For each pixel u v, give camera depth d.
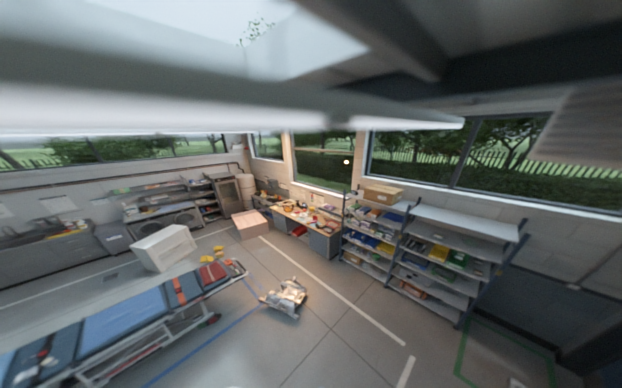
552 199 4.266
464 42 0.676
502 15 0.490
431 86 0.899
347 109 0.414
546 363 1.827
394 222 2.331
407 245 2.218
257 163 5.046
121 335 1.585
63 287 2.861
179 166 4.246
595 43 0.576
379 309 2.412
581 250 1.509
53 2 0.693
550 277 1.707
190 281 2.146
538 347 1.961
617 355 1.495
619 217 1.376
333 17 0.345
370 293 2.651
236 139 4.940
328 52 0.788
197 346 2.032
